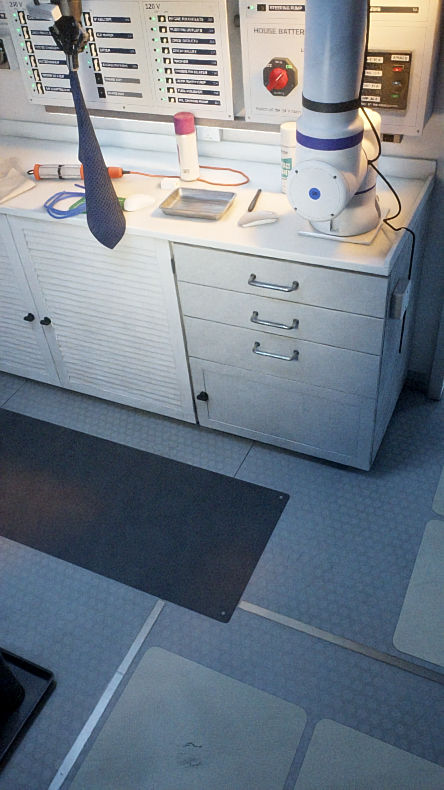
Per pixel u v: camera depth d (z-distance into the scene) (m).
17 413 2.675
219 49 1.915
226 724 1.705
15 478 2.408
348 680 1.766
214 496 2.268
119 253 2.072
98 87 2.166
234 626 1.908
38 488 2.363
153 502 2.270
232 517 2.197
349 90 1.423
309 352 1.991
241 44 1.879
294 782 1.593
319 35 1.354
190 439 2.489
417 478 2.261
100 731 1.719
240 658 1.835
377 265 1.689
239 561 2.066
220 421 2.393
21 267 2.307
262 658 1.830
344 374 1.988
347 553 2.060
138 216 2.003
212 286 1.987
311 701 1.732
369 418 2.061
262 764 1.627
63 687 1.814
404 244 1.806
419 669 1.770
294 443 2.291
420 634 1.843
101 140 2.449
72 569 2.098
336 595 1.956
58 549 2.156
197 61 1.966
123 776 1.632
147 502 2.274
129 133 2.377
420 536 2.085
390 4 1.657
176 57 1.986
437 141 1.956
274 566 2.047
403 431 2.431
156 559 2.098
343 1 1.301
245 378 2.185
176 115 2.046
